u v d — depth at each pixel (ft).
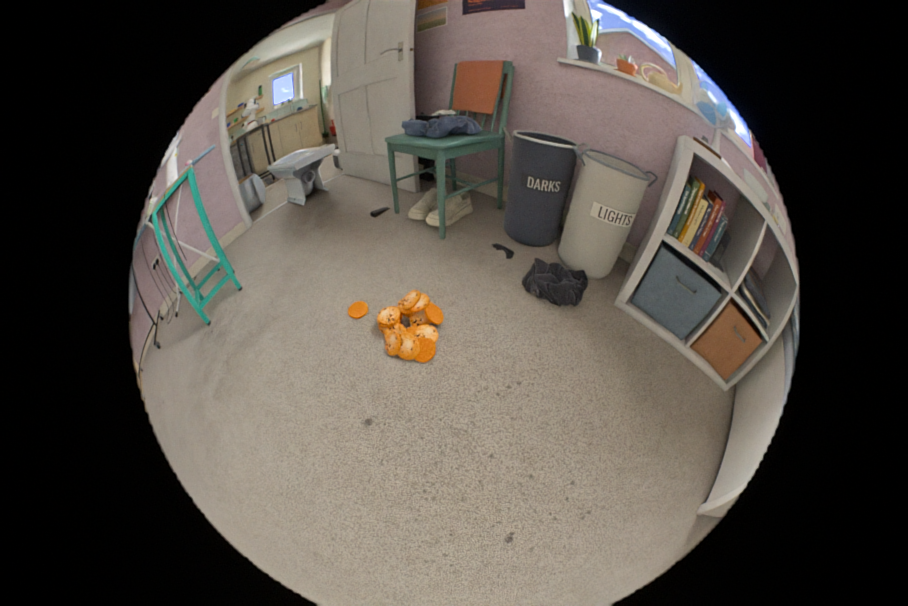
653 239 2.043
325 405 2.027
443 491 1.598
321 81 7.394
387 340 2.454
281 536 0.916
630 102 1.881
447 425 1.994
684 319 2.210
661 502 1.194
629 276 2.655
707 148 0.949
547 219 3.245
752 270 1.454
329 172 6.560
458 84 3.043
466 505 1.517
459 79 2.953
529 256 3.495
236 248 3.951
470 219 4.132
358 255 3.490
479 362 2.410
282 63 4.422
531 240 3.538
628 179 2.009
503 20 1.743
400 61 2.612
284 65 4.688
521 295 2.994
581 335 2.614
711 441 1.449
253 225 4.603
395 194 3.986
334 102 4.217
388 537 1.254
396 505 1.481
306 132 8.568
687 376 2.142
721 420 1.581
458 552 1.200
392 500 1.509
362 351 2.452
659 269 2.206
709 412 1.732
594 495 1.471
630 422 1.902
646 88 1.497
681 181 1.427
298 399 2.026
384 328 2.595
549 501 1.500
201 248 3.383
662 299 2.345
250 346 2.366
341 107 4.293
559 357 2.438
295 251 3.643
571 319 2.761
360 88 3.505
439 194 3.149
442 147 2.616
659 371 2.244
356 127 4.540
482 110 3.137
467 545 1.252
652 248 2.108
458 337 2.597
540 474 1.679
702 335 2.040
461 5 1.611
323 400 2.059
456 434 1.942
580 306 2.894
